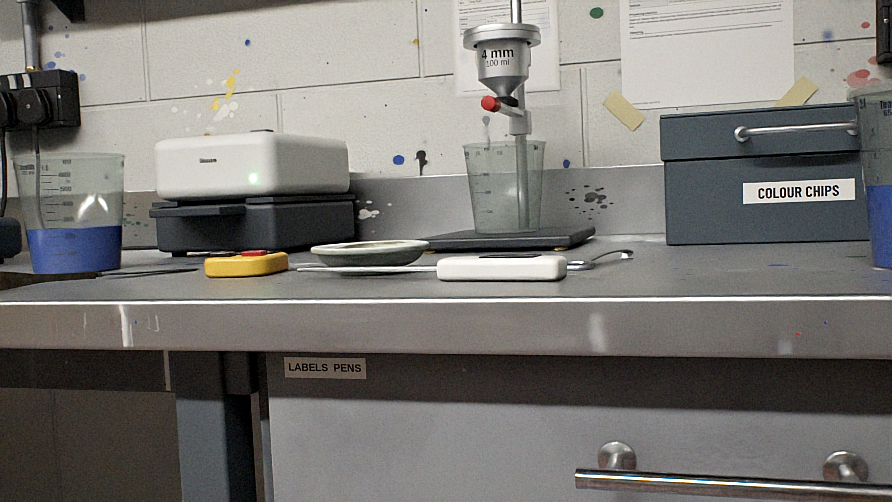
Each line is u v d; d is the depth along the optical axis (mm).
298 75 1217
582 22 1096
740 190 816
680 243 836
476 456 534
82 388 629
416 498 548
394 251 635
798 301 439
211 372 590
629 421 505
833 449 474
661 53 1070
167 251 1010
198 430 597
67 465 1389
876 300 429
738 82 1046
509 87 922
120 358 617
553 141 1119
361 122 1194
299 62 1215
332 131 1208
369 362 550
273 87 1229
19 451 1415
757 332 446
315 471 568
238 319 535
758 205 812
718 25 1048
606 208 1082
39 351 637
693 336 456
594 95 1099
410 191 1156
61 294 613
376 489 556
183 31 1265
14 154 1371
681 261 661
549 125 1119
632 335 465
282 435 573
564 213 1098
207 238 986
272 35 1223
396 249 636
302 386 566
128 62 1296
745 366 484
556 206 1100
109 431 1359
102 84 1312
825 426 474
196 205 1031
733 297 449
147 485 1346
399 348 505
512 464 528
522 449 525
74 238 802
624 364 503
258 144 953
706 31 1053
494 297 488
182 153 988
